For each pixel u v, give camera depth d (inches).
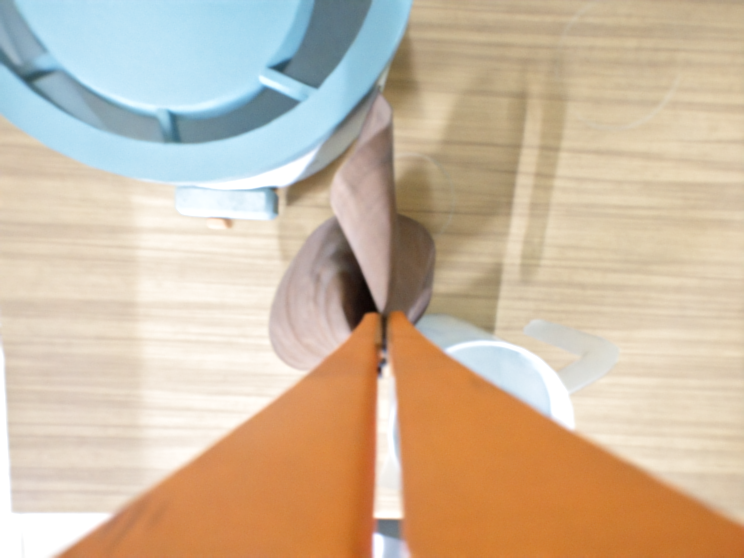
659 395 11.97
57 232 10.77
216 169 6.75
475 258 11.25
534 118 10.82
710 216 11.33
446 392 2.39
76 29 6.54
